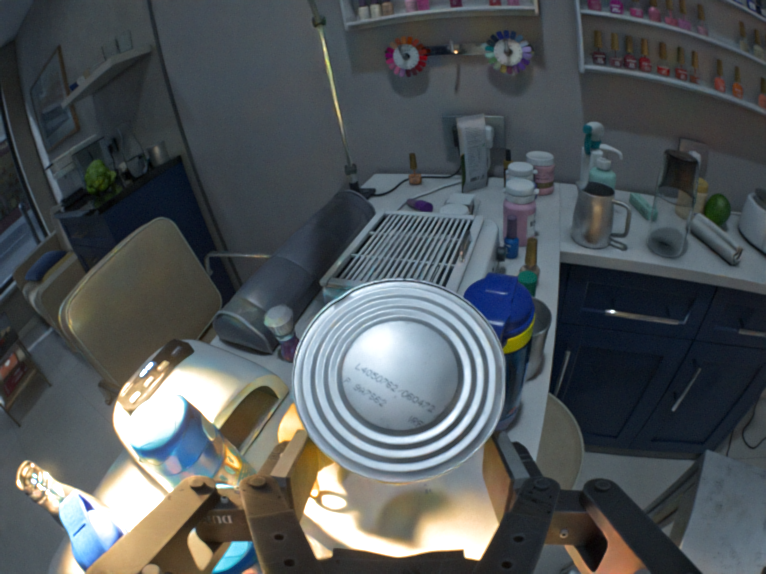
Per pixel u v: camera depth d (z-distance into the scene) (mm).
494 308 277
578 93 710
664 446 841
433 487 347
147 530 64
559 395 883
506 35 673
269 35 894
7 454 1141
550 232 685
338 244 687
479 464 359
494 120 823
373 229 642
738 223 608
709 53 459
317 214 724
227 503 90
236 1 839
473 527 304
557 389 810
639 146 714
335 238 689
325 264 649
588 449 1021
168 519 71
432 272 509
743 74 427
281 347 515
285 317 481
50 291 1399
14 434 1274
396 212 663
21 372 1480
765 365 531
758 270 474
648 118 660
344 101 965
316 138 1077
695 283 545
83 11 977
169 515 73
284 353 514
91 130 1503
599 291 666
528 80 744
